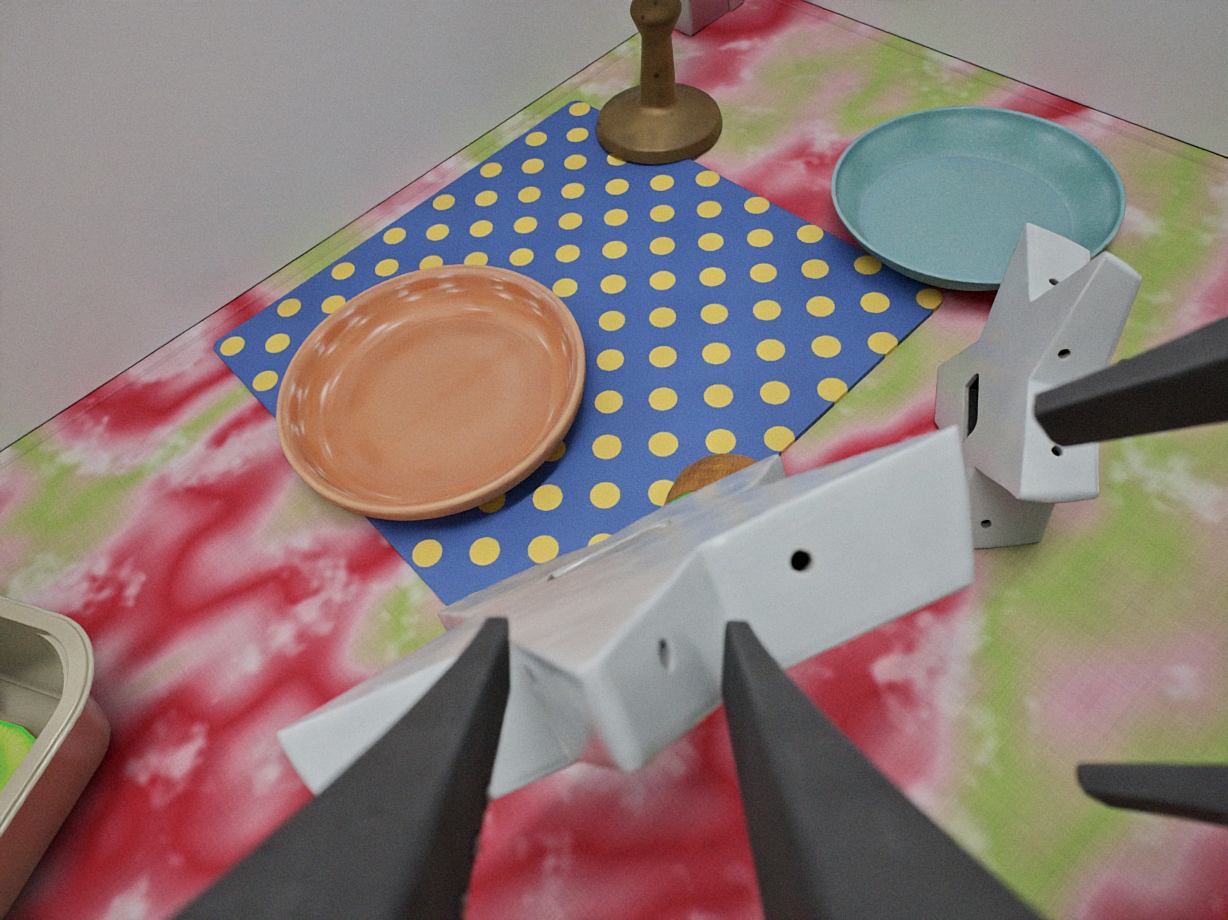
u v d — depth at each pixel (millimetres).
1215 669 328
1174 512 365
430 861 78
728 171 528
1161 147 486
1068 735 322
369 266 519
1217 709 320
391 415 437
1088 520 368
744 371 434
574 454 420
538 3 553
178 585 415
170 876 339
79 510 449
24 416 478
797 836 80
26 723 384
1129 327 421
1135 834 301
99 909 336
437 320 474
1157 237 450
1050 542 365
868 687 342
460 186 550
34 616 343
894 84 552
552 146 560
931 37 561
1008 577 359
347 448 432
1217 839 297
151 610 409
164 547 428
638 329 460
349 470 423
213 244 495
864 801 83
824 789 85
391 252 523
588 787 335
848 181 482
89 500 452
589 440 423
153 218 464
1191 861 295
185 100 441
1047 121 476
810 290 458
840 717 337
